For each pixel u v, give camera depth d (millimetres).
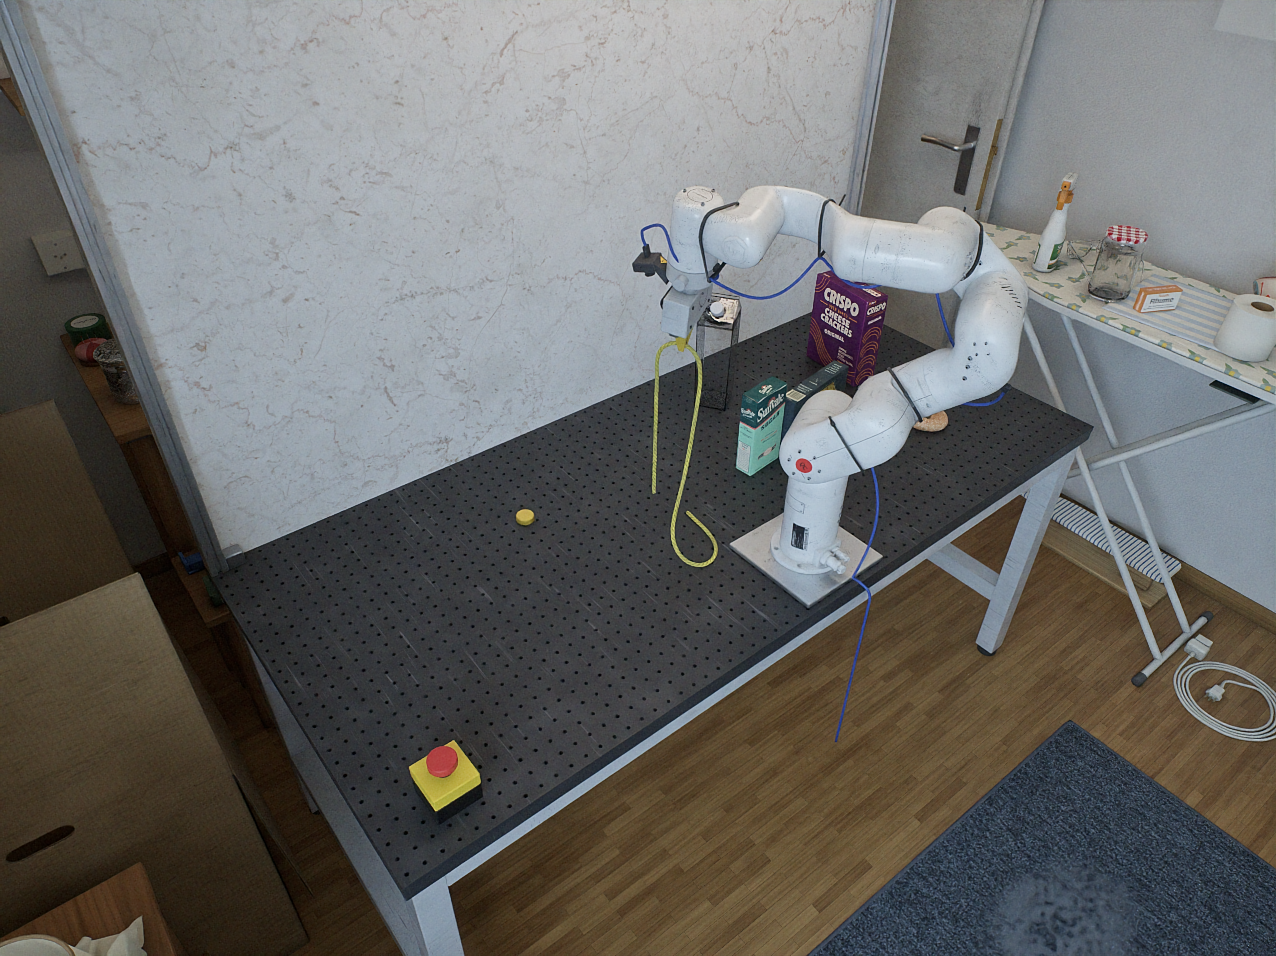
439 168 1458
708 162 1824
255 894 1587
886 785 2044
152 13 1113
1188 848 1928
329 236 1397
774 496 1721
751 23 1718
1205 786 2052
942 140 2397
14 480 1468
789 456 1347
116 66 1117
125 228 1212
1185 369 2344
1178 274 2165
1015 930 1788
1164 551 2579
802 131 1954
